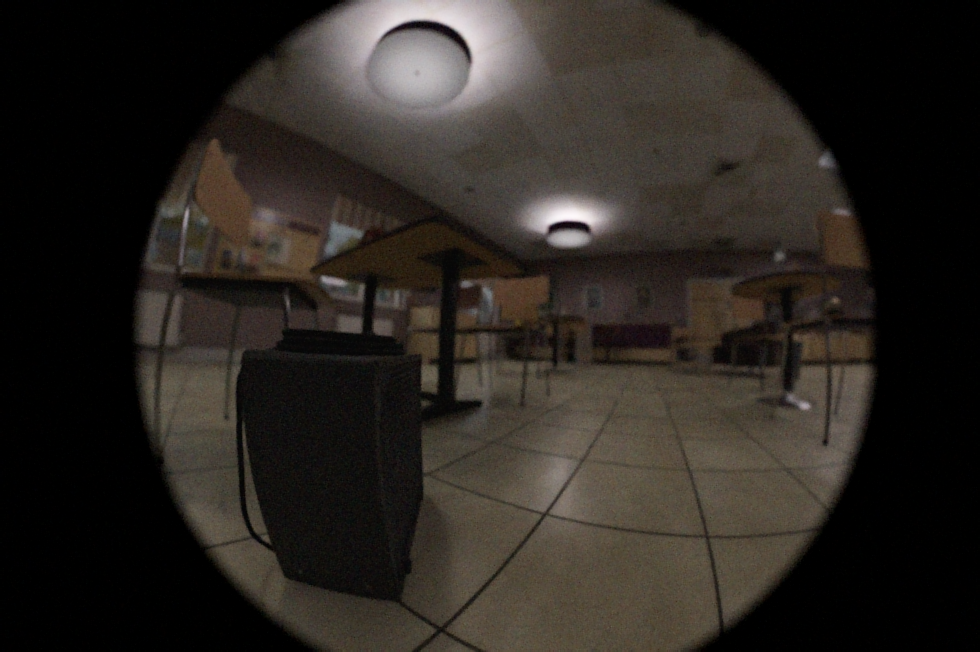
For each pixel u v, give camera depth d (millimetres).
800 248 4053
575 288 7332
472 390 1901
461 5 1069
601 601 213
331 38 1113
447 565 286
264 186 2060
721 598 157
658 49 1276
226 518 222
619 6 945
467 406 1282
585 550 321
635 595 211
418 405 475
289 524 186
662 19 943
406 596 214
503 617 198
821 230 481
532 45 1508
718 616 132
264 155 1946
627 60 1510
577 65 1690
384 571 201
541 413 1269
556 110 2356
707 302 5590
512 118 2536
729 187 3029
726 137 2076
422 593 225
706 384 2140
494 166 3535
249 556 179
